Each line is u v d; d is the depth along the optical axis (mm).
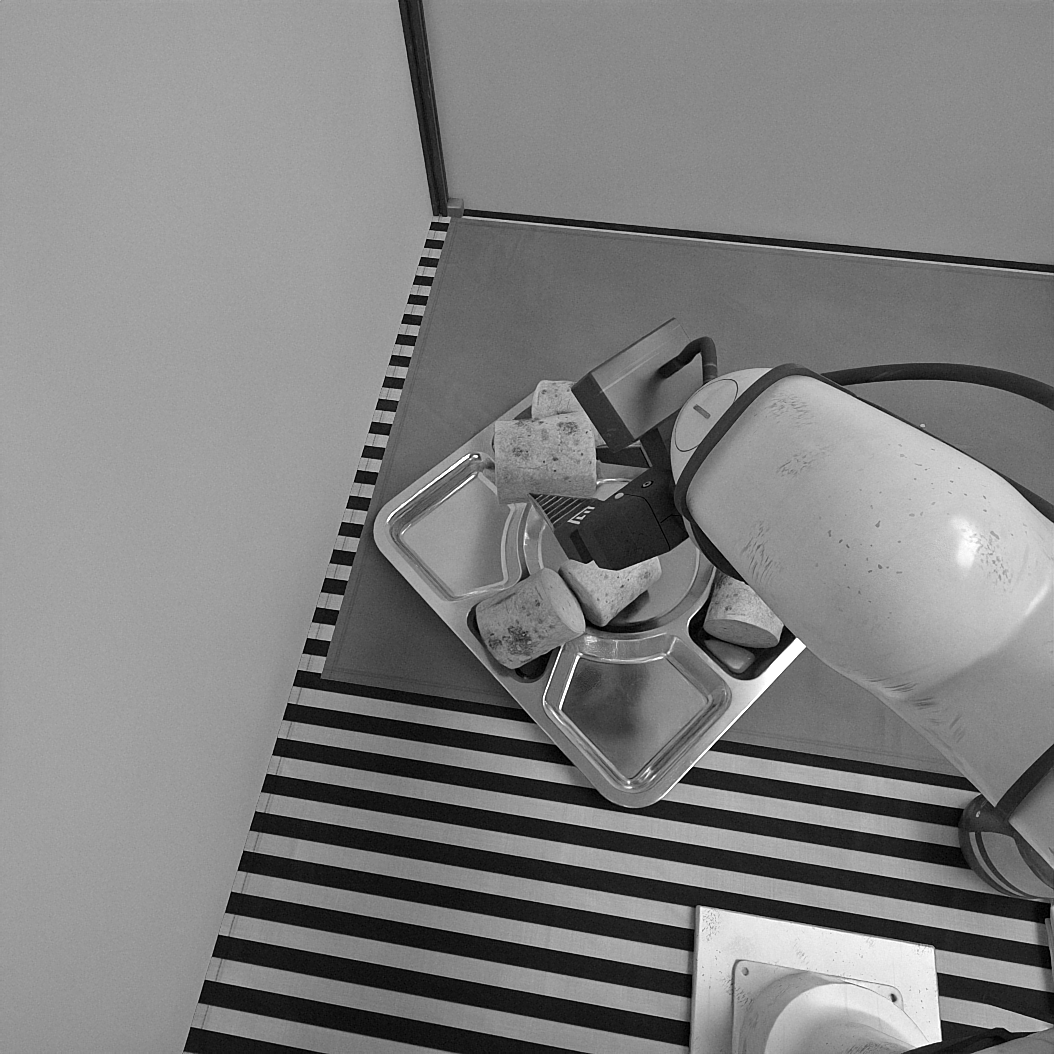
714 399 311
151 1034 523
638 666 705
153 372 425
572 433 571
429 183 938
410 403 848
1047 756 185
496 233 968
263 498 588
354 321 741
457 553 761
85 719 405
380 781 664
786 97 790
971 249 924
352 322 736
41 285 334
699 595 714
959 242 918
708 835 639
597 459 782
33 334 333
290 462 631
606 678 700
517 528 748
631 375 400
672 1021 579
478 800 655
